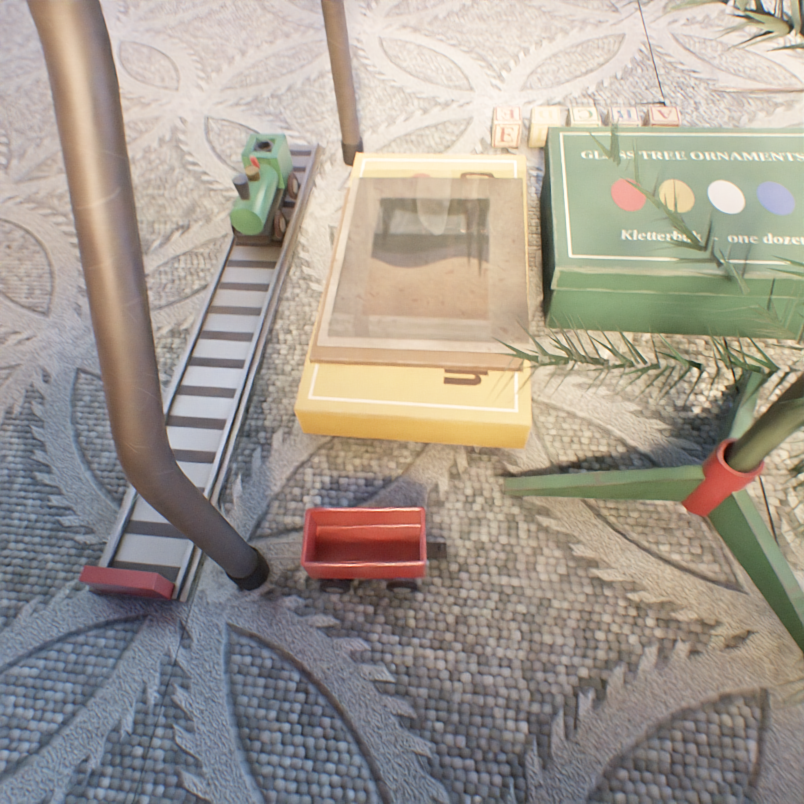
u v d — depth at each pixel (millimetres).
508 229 561
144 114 831
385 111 793
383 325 505
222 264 632
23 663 423
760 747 365
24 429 539
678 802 352
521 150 723
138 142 792
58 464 516
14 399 560
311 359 492
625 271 481
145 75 893
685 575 426
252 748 384
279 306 608
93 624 436
